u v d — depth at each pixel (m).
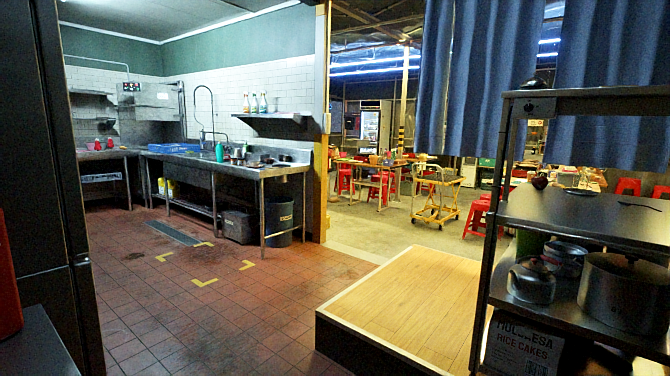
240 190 4.226
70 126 0.837
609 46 1.752
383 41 5.390
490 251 1.178
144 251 3.110
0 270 0.623
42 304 0.842
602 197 1.505
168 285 2.485
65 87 0.817
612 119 1.777
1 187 0.750
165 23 4.049
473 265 2.414
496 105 2.143
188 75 4.649
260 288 2.481
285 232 3.223
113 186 4.733
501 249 3.432
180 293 2.376
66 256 0.868
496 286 1.293
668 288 0.965
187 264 2.857
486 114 2.174
